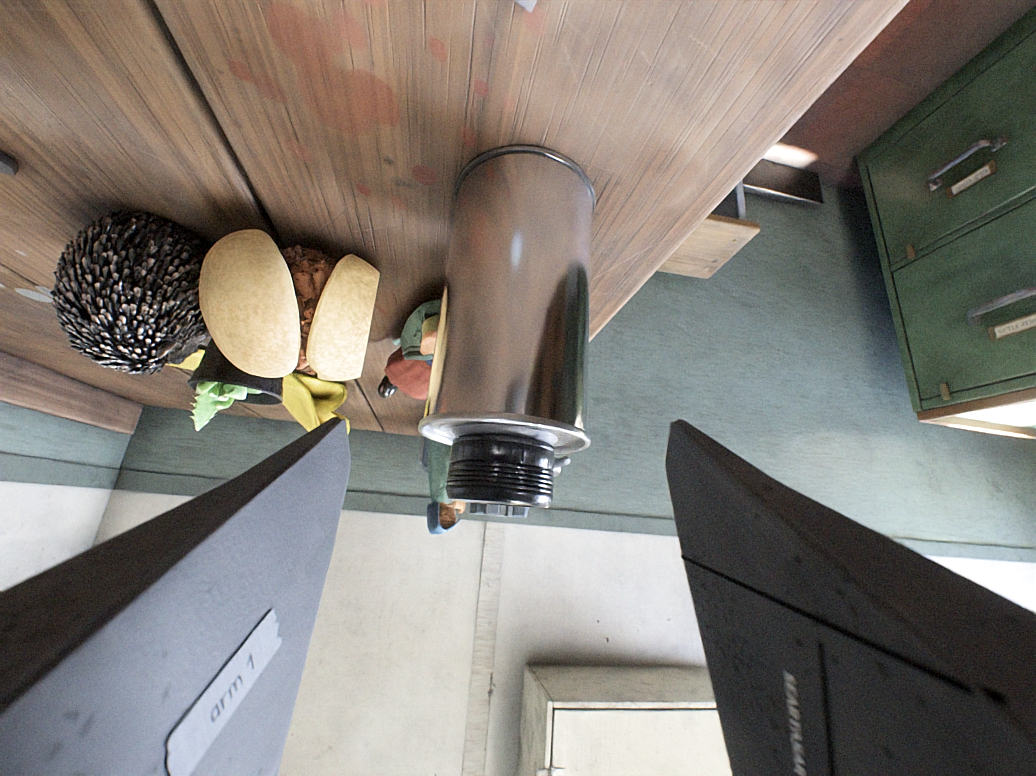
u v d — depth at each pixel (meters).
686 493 0.083
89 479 0.600
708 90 0.125
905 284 0.941
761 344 0.989
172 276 0.195
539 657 0.704
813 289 1.074
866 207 1.212
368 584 0.685
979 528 0.965
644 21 0.109
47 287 0.289
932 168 0.915
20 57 0.131
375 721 0.634
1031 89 0.760
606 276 0.223
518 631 0.709
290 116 0.145
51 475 0.538
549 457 0.135
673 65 0.119
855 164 1.136
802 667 0.052
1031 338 0.719
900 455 0.979
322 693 0.631
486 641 0.693
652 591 0.773
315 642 0.648
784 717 0.055
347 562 0.688
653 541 0.801
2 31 0.124
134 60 0.130
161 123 0.152
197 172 0.174
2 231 0.226
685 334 0.953
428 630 0.683
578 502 0.793
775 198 1.135
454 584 0.710
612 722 0.564
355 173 0.167
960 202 0.853
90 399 0.565
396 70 0.127
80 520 0.598
